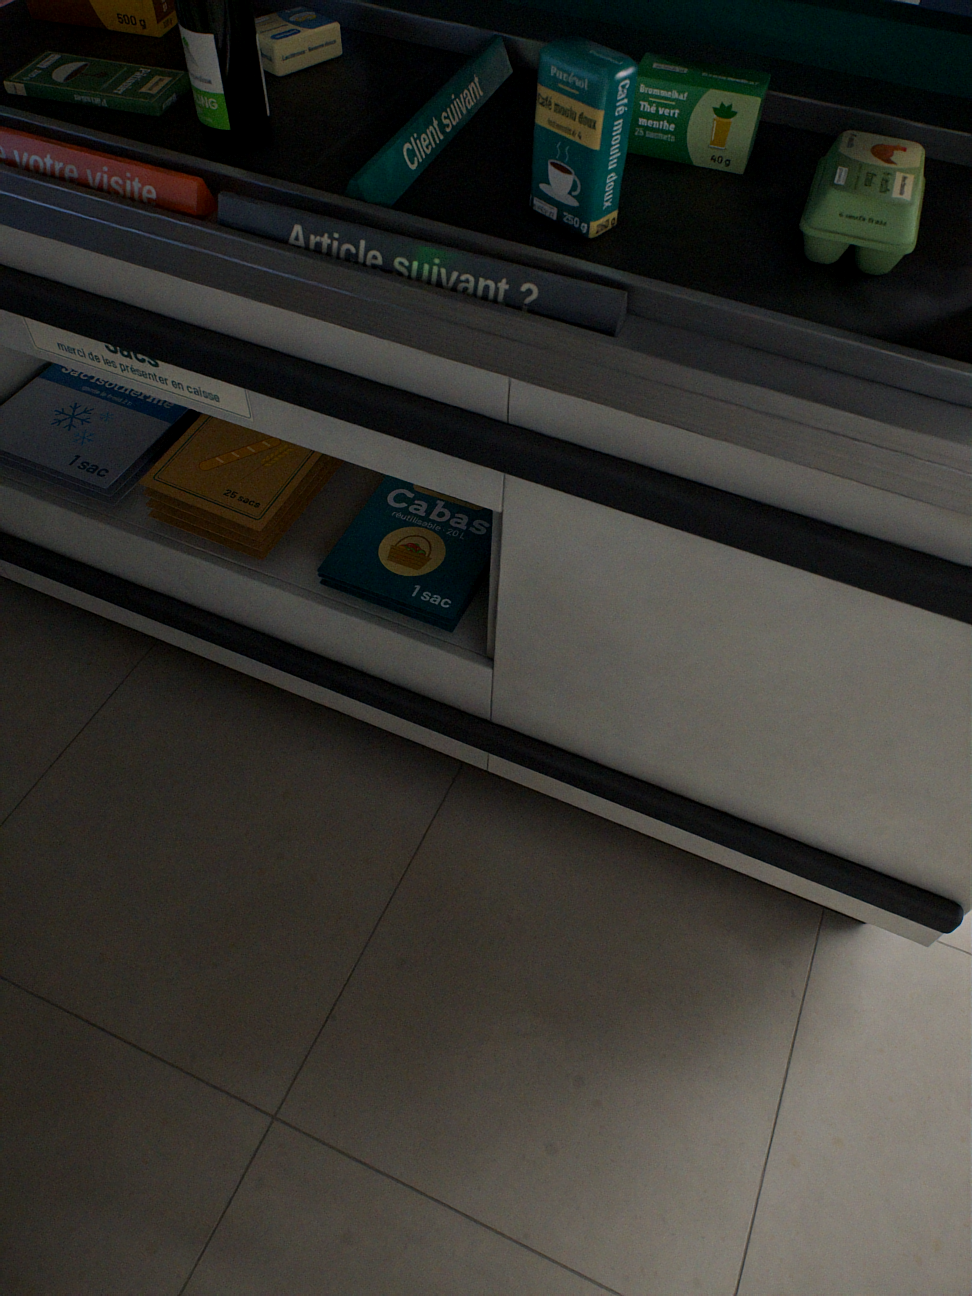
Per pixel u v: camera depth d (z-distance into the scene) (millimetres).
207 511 1268
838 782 1081
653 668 1065
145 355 978
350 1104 1215
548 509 945
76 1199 1139
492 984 1315
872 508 787
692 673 1043
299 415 993
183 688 1598
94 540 1377
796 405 732
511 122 1046
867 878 1171
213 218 896
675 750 1167
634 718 1152
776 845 1194
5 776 1483
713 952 1355
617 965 1338
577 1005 1302
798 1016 1305
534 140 868
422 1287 1098
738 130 960
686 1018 1297
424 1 1172
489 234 899
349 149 993
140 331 953
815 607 896
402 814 1470
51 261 974
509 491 949
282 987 1301
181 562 1321
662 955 1350
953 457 710
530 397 849
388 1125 1201
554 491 923
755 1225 1150
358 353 894
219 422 1336
